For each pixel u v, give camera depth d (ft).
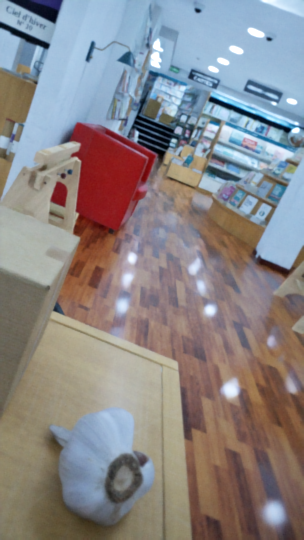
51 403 0.944
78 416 0.938
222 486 4.262
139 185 11.227
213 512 3.922
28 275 0.760
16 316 0.764
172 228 14.026
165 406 1.084
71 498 0.670
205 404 5.466
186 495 0.845
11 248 0.839
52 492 0.743
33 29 8.773
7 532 0.652
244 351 7.364
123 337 6.266
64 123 10.155
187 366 6.179
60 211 9.015
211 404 5.516
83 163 10.534
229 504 4.081
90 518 0.684
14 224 0.971
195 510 3.868
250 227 16.343
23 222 1.009
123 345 1.283
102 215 10.696
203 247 13.199
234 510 4.036
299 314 10.502
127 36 12.398
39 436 0.846
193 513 3.829
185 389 5.612
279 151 26.539
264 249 14.200
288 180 16.966
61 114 9.468
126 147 10.250
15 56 19.848
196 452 4.578
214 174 26.661
